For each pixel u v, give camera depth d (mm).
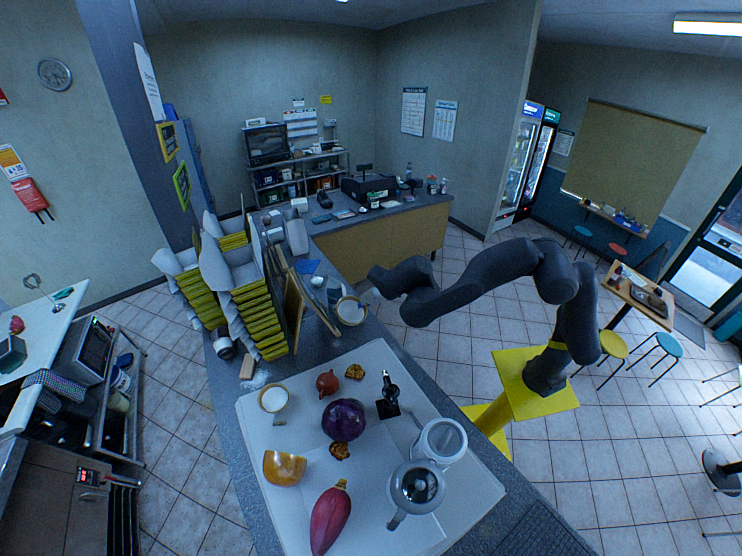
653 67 1800
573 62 2543
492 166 2898
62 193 1398
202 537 864
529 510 534
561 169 3463
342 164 4664
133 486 930
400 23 2934
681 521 806
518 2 1659
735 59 1162
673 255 2393
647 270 2773
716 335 1963
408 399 867
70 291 1094
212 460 1221
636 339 2066
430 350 2056
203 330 1051
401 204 2229
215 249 739
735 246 1712
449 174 3557
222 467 1200
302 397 849
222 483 1124
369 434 758
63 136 1213
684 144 1871
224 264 767
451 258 3122
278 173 4023
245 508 531
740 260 1689
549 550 445
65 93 1080
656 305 1419
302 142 3950
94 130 1360
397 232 2331
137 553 702
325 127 3950
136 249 2144
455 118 3021
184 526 883
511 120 2414
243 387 857
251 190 3896
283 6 2121
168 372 1662
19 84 849
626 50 1941
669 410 1407
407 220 2318
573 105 2858
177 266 875
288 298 999
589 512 986
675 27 1118
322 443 723
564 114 3037
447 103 3008
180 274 811
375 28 3256
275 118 3439
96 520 593
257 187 3597
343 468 663
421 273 713
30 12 693
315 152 3773
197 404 1504
